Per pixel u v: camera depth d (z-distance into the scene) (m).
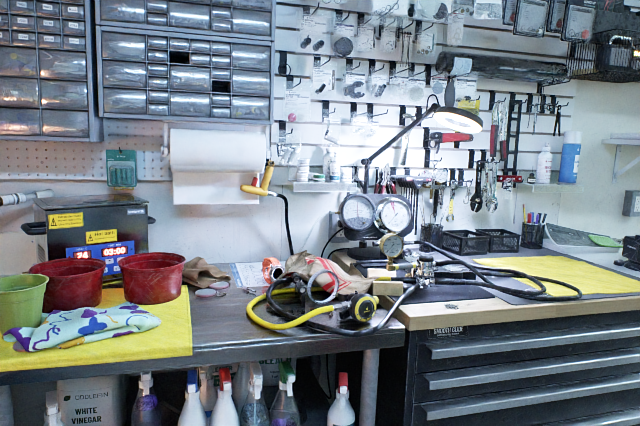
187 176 1.462
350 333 1.045
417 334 1.169
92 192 1.462
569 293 1.319
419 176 1.586
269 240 1.649
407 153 1.723
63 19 1.222
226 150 1.362
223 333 1.031
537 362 1.286
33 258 1.430
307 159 1.559
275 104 1.558
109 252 1.301
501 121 1.746
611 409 1.409
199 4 1.307
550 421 1.345
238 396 1.226
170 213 1.539
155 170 1.485
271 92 1.389
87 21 1.225
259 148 1.390
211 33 1.316
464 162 1.797
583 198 2.013
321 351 1.053
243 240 1.622
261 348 1.011
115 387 1.186
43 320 1.022
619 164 2.039
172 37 1.297
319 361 1.676
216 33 1.319
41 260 1.338
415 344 1.171
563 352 1.316
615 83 1.961
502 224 1.916
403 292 1.281
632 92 1.995
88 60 1.240
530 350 1.280
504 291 1.249
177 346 0.957
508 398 1.252
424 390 1.202
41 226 1.236
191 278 1.354
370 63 1.624
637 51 1.660
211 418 1.106
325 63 1.476
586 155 1.980
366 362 1.147
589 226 2.048
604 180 2.030
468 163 1.800
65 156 1.406
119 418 1.210
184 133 1.344
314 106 1.596
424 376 1.190
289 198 1.644
